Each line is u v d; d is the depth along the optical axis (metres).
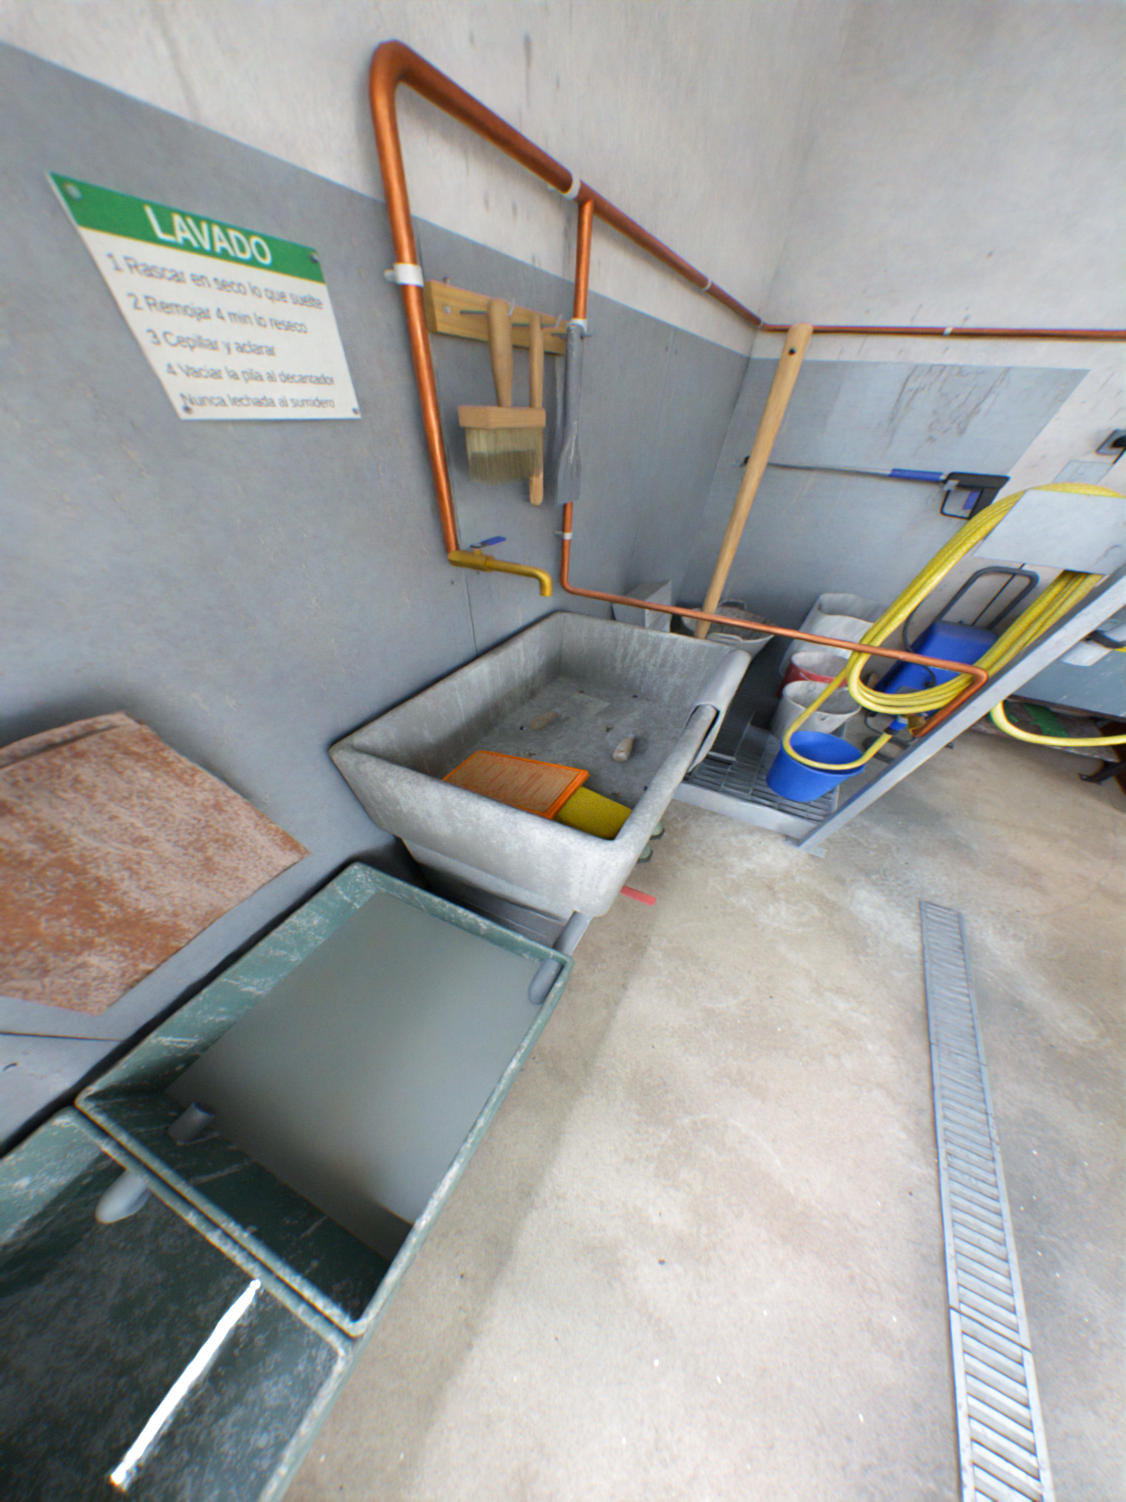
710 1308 0.745
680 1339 0.719
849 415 1.675
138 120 0.303
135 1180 0.570
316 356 0.454
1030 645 0.822
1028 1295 0.773
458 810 0.640
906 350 1.503
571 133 0.597
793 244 1.433
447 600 0.812
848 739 2.061
